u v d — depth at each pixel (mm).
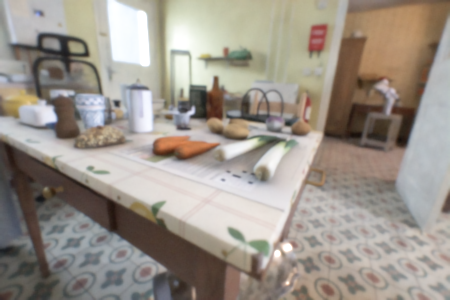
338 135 4454
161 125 760
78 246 1087
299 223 1376
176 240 320
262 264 193
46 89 1655
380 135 3403
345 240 1238
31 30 1747
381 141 3367
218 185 310
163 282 583
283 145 469
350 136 4415
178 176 336
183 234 229
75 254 1035
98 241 1128
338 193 1826
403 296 907
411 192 1628
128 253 1059
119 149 454
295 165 413
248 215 241
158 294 550
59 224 1245
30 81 1621
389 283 967
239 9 2470
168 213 239
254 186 313
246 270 192
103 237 1159
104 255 1039
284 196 287
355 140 4043
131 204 274
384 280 981
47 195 467
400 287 949
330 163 2611
